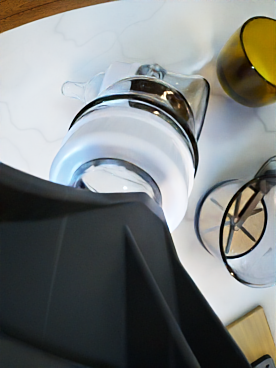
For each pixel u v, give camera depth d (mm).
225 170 280
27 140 263
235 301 286
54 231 50
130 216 79
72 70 265
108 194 72
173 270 80
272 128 284
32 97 262
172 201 119
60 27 262
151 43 270
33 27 259
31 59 261
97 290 51
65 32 263
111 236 65
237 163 281
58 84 264
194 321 64
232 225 274
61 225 53
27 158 264
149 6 269
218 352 54
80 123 124
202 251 280
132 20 268
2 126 261
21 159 263
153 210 96
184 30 273
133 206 85
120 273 60
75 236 55
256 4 280
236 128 280
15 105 261
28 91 262
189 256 279
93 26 265
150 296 51
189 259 280
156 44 271
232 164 281
